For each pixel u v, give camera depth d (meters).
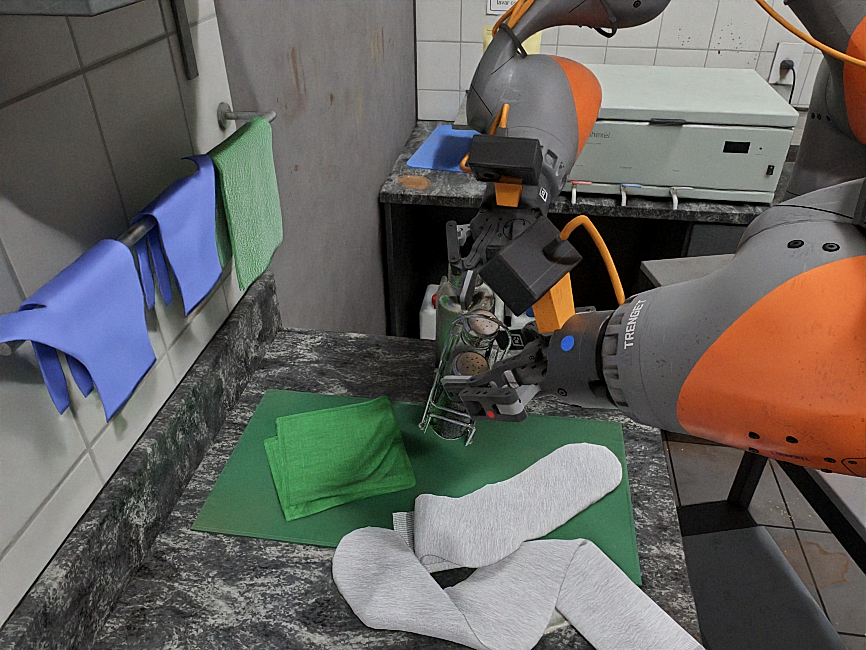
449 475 0.770
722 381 0.370
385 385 0.909
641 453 0.803
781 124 1.509
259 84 0.933
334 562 0.670
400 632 0.613
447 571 0.667
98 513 0.604
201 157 0.651
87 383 0.527
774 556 1.351
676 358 0.397
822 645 1.195
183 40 0.698
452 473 0.772
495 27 0.772
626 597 0.635
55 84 0.524
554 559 0.653
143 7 0.632
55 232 0.537
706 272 1.137
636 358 0.423
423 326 2.139
